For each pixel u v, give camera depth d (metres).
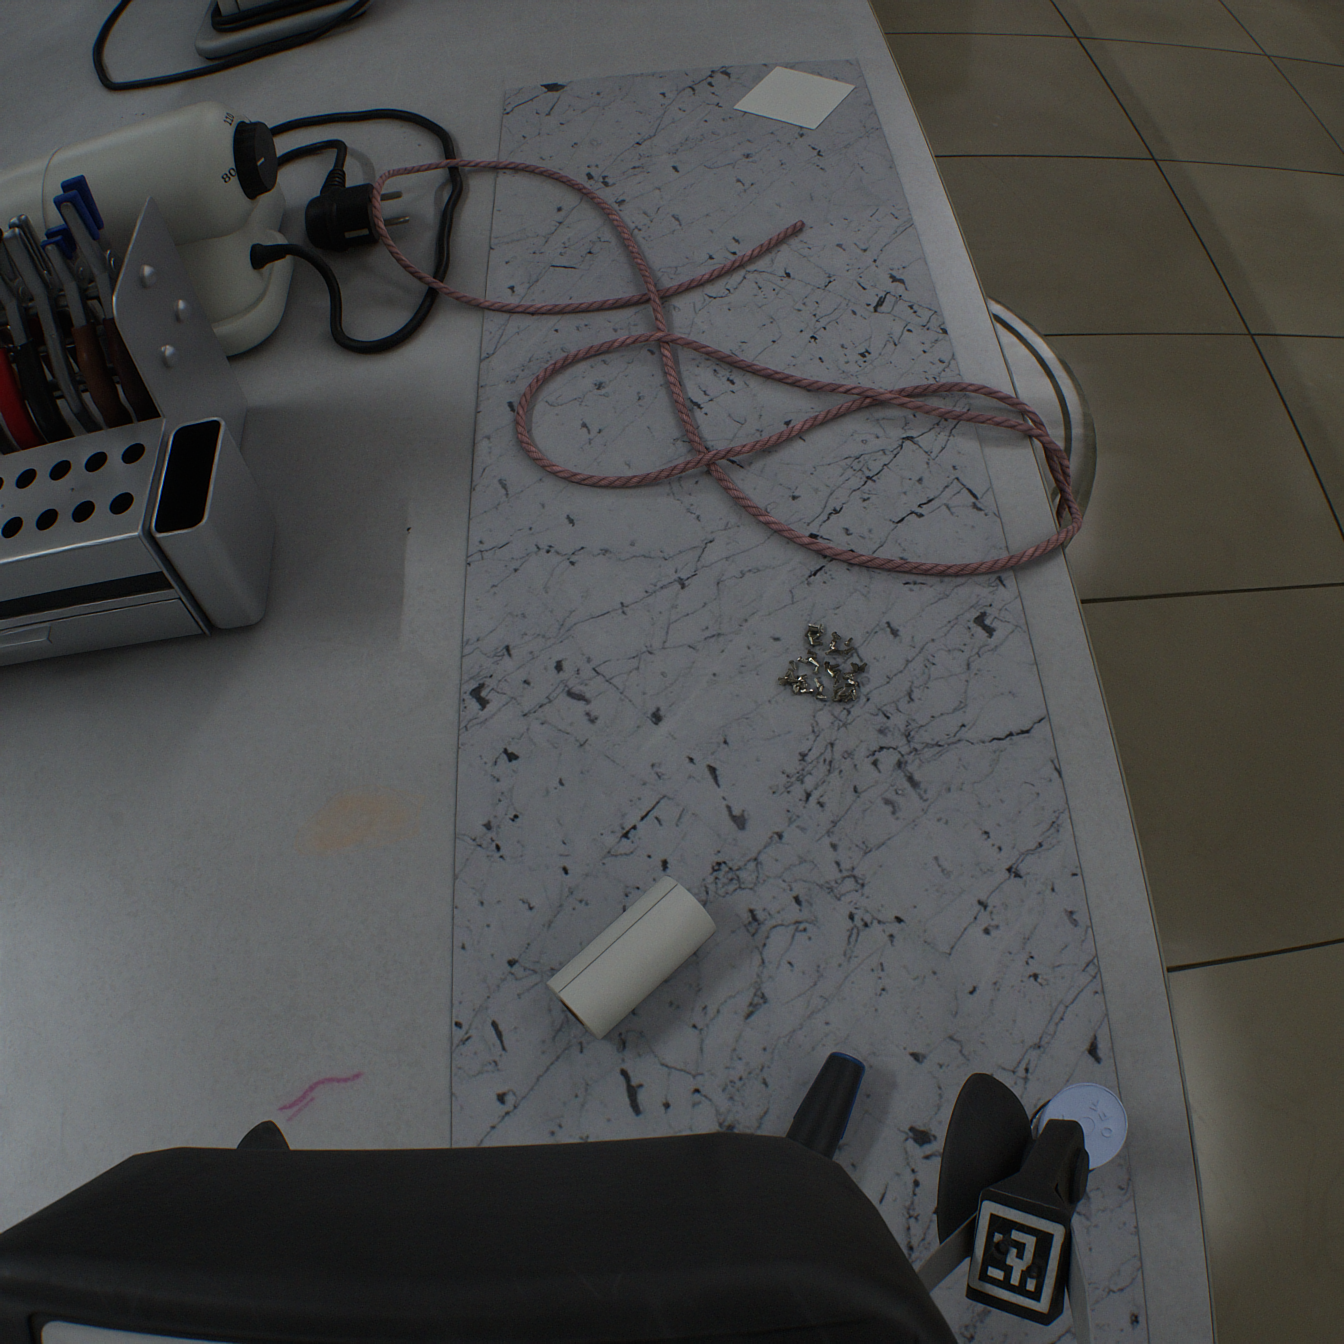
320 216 0.624
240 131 0.528
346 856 0.456
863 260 0.603
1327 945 1.135
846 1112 0.378
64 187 0.410
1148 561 1.398
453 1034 0.416
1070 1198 0.212
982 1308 0.352
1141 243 1.701
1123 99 1.923
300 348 0.608
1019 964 0.412
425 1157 0.065
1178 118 1.889
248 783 0.476
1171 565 1.392
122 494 0.460
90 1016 0.428
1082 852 0.432
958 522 0.511
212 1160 0.064
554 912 0.437
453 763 0.473
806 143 0.663
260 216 0.624
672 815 0.453
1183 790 1.243
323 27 0.795
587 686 0.485
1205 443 1.486
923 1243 0.366
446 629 0.506
